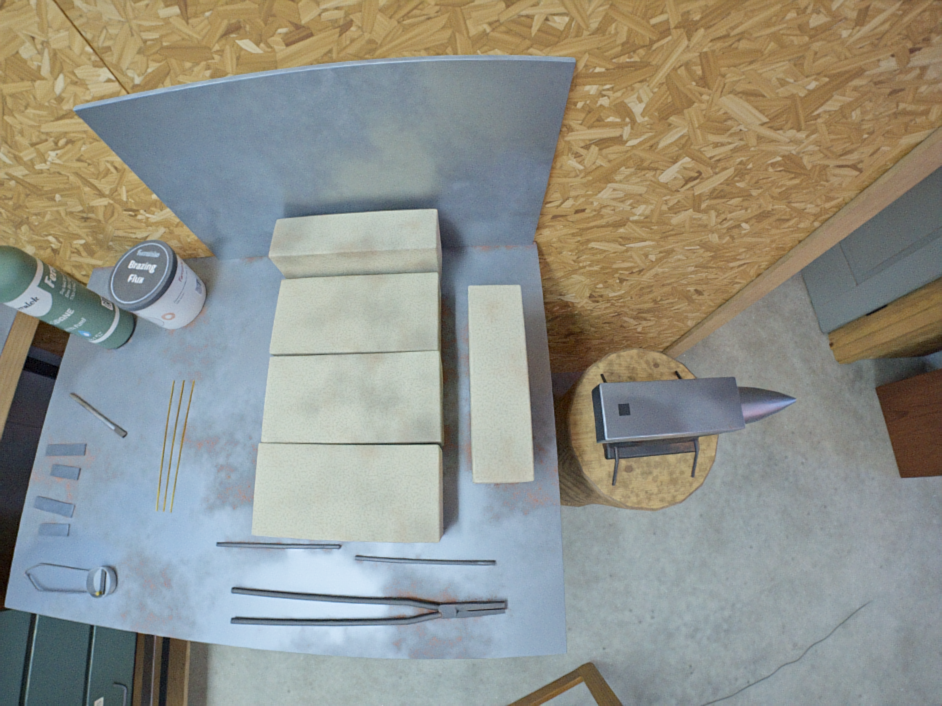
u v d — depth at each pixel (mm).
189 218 515
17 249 387
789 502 1202
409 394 479
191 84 327
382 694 1017
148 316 520
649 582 1130
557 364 1287
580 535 1190
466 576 460
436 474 445
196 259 627
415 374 487
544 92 362
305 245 497
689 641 1057
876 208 490
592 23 301
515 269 612
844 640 1023
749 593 1100
